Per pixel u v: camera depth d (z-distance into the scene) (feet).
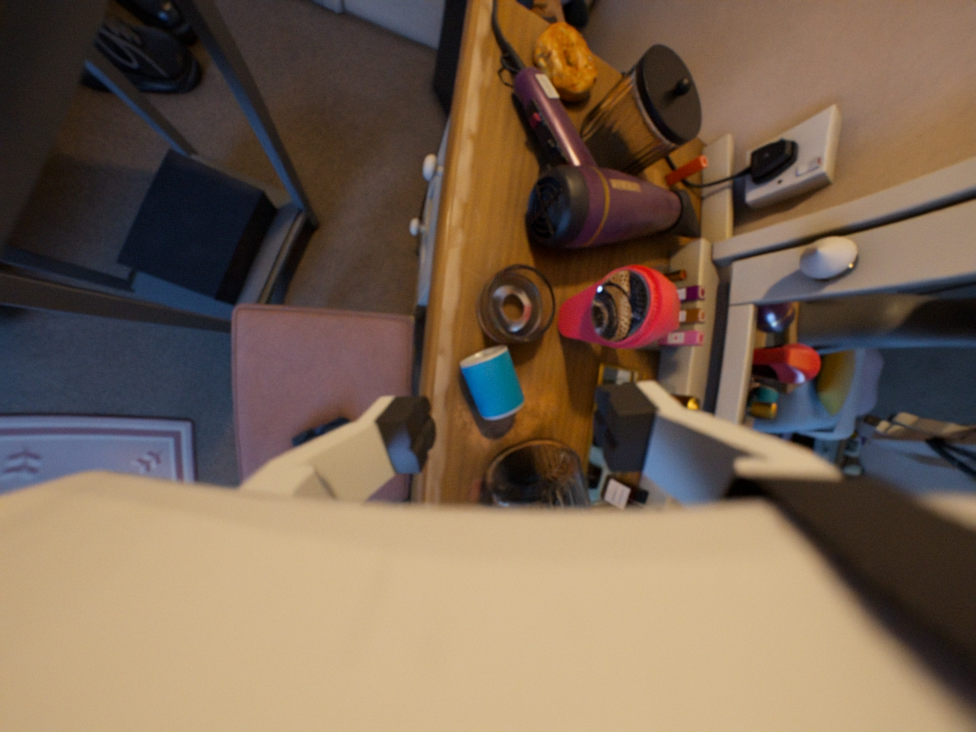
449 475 0.888
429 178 1.099
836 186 0.840
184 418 2.374
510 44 0.753
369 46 2.561
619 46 1.893
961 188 0.524
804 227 0.752
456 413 0.874
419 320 3.193
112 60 1.752
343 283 2.835
